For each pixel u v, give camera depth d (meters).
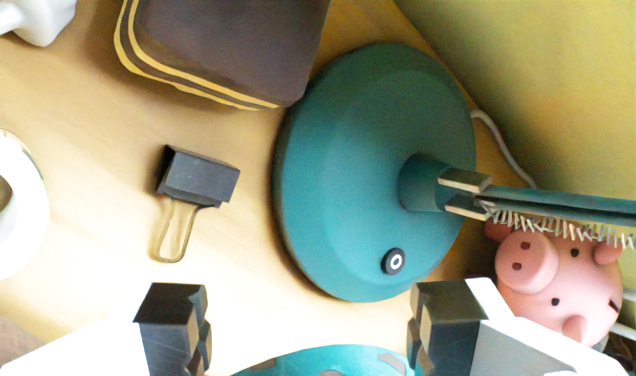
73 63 0.192
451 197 0.262
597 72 0.256
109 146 0.209
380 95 0.257
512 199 0.232
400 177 0.266
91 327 0.075
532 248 0.296
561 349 0.067
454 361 0.081
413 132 0.270
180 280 0.240
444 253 0.313
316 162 0.246
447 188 0.259
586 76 0.267
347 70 0.253
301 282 0.282
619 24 0.211
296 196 0.249
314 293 0.289
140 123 0.215
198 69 0.179
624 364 0.729
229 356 0.264
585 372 0.060
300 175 0.247
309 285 0.286
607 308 0.301
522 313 0.310
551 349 0.067
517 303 0.312
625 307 0.603
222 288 0.255
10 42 0.174
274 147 0.257
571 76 0.276
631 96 0.253
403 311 0.337
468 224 0.360
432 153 0.280
